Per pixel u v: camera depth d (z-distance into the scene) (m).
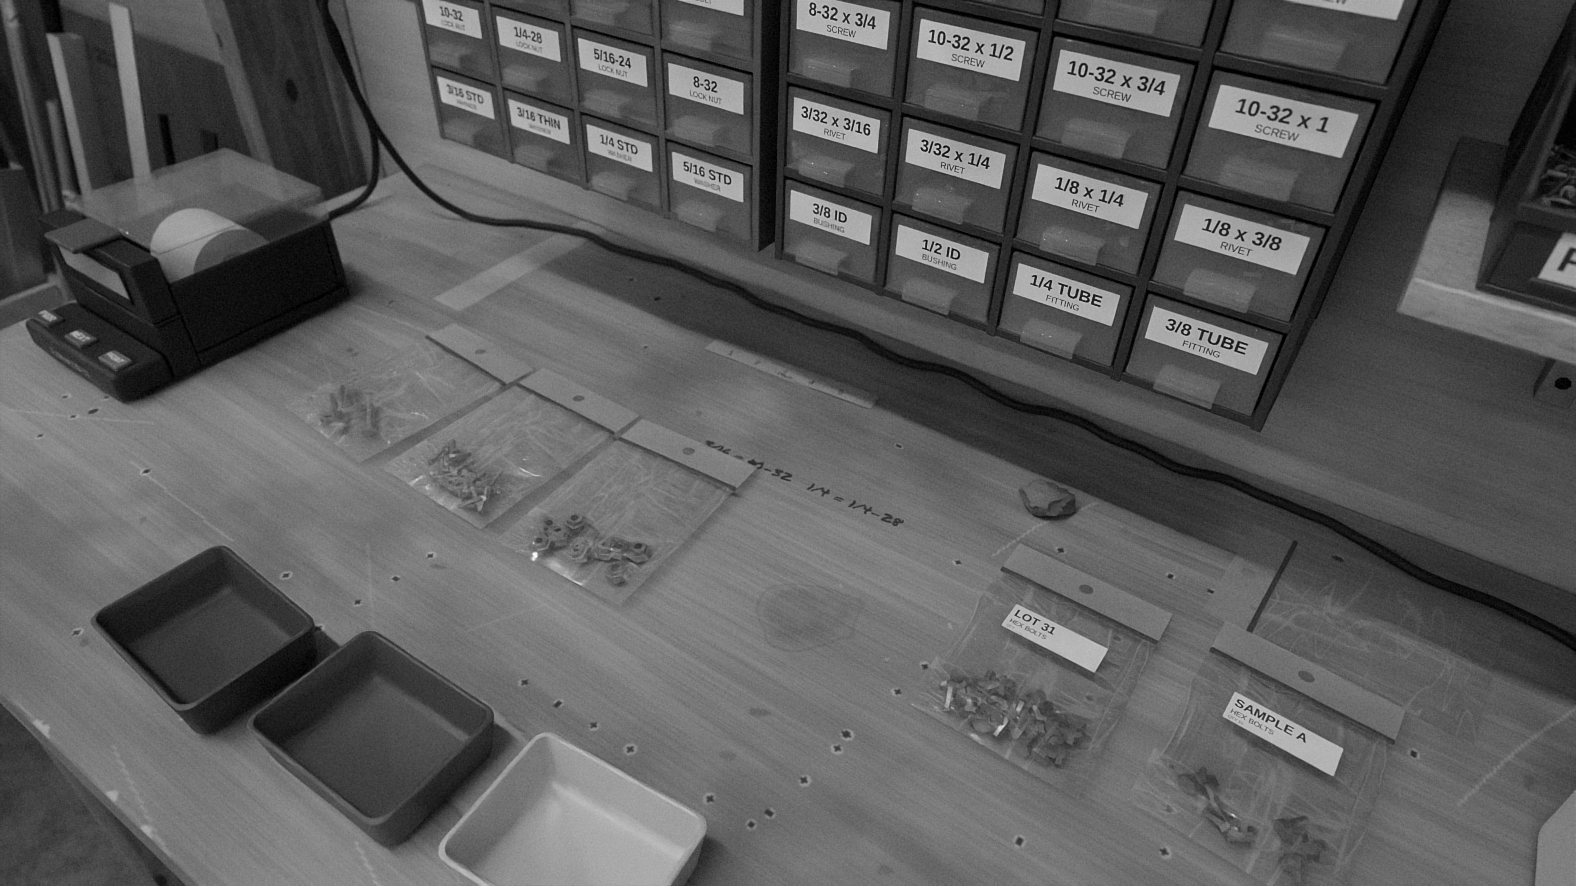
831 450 0.715
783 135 0.614
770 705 0.539
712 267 0.924
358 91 0.872
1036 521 0.663
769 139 0.635
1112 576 0.626
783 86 0.595
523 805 0.481
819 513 0.662
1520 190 0.391
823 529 0.650
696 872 0.464
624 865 0.462
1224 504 0.684
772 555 0.629
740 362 0.798
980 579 0.619
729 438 0.721
